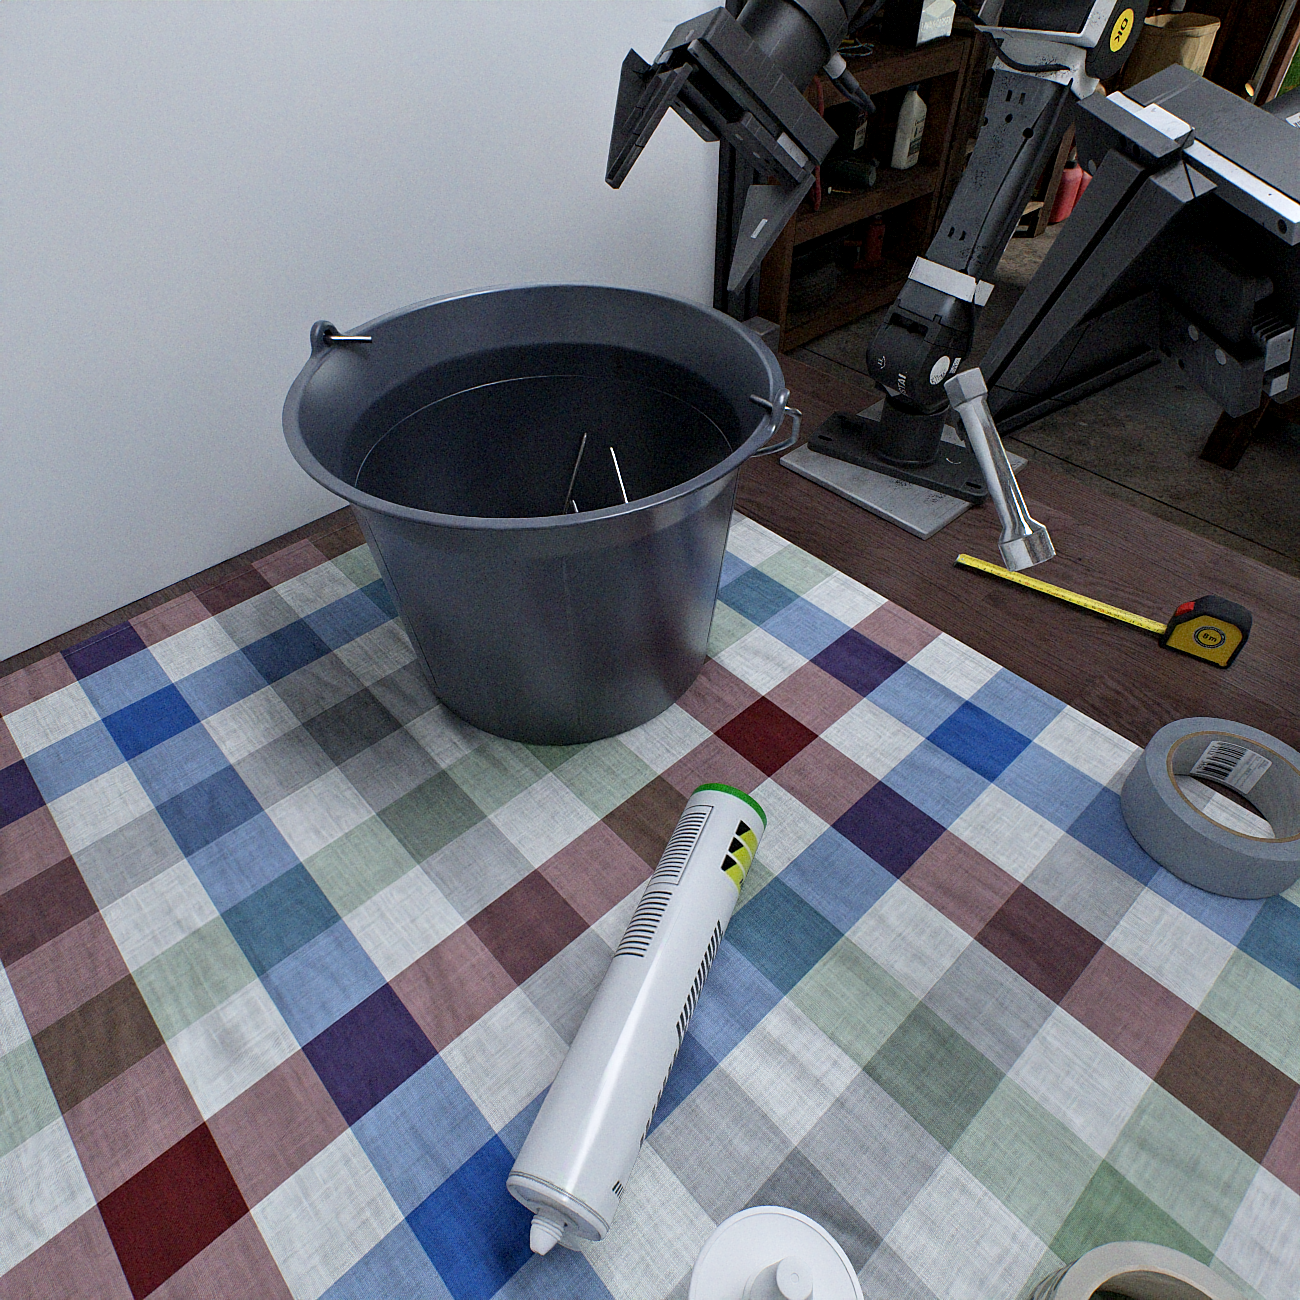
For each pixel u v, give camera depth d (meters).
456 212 0.762
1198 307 0.281
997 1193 0.421
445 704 0.645
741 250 0.543
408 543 0.493
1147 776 0.546
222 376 0.698
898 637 0.699
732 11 0.838
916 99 2.629
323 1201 0.423
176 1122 0.449
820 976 0.500
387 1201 0.422
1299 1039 0.471
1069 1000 0.488
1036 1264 0.401
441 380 0.651
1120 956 0.506
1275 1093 0.452
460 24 0.683
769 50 0.489
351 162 0.680
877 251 3.002
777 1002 0.489
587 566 0.488
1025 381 0.311
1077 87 0.654
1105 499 0.834
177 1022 0.486
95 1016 0.489
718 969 0.503
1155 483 2.294
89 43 0.538
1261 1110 0.446
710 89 0.519
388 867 0.554
